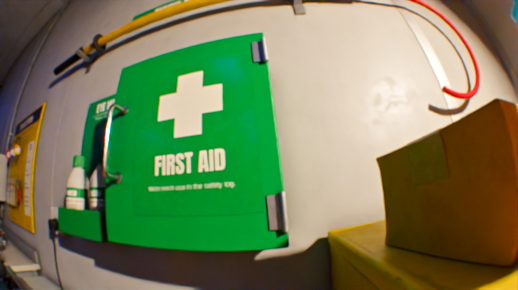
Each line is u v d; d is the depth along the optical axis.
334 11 0.478
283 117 0.415
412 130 0.376
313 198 0.371
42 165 0.487
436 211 0.111
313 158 0.389
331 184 0.373
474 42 0.413
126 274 0.366
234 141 0.272
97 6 0.715
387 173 0.185
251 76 0.294
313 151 0.392
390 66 0.419
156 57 0.331
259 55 0.300
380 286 0.122
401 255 0.136
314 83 0.426
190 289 0.349
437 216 0.110
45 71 0.659
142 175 0.276
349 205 0.359
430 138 0.119
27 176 0.478
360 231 0.277
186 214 0.256
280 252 0.353
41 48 0.805
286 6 0.498
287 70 0.441
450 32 0.431
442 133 0.106
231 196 0.255
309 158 0.389
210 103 0.290
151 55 0.508
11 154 0.478
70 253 0.391
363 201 0.357
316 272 0.335
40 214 0.439
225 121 0.281
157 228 0.255
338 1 0.489
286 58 0.450
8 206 0.493
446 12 0.458
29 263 0.338
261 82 0.290
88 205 0.385
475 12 0.435
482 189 0.069
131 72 0.332
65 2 0.926
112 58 0.539
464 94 0.316
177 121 0.290
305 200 0.371
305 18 0.478
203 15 0.524
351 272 0.206
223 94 0.291
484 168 0.068
